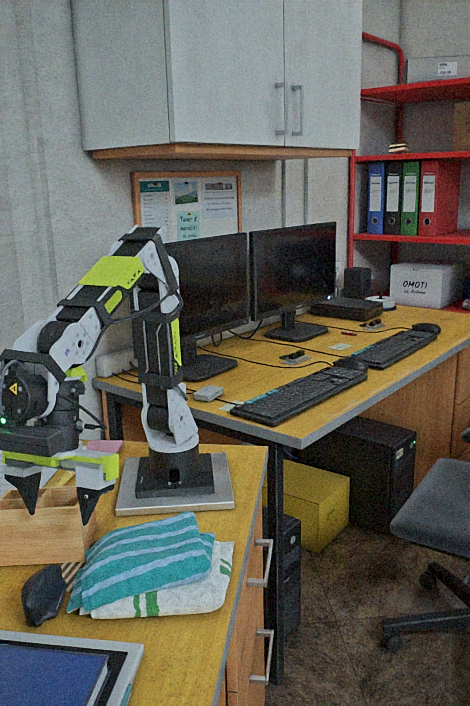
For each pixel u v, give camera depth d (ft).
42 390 2.567
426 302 9.020
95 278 2.983
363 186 9.542
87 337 2.749
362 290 8.910
